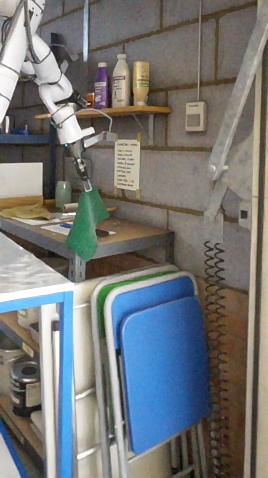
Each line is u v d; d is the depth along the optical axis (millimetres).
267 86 959
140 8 1630
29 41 994
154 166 1573
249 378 1002
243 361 1266
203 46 1381
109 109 1552
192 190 1423
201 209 1393
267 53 953
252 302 994
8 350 1781
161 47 1538
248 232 1249
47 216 1659
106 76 1665
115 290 1152
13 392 1657
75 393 1150
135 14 1654
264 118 959
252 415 990
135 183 1657
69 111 1256
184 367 1217
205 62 1375
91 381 1238
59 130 1268
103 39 1825
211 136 1357
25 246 2455
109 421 1159
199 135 1397
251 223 996
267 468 966
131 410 1089
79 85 1980
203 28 1380
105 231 1409
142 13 1620
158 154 1555
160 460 1376
